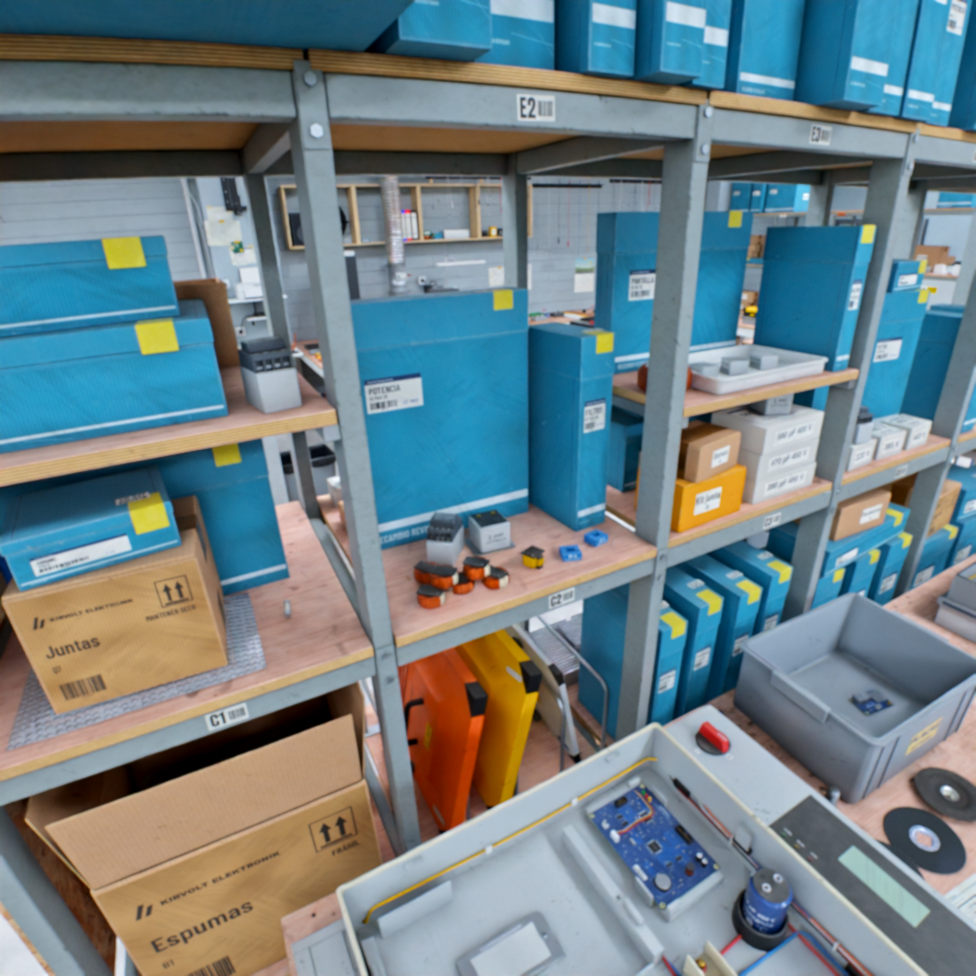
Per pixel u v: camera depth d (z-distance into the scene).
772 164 1.171
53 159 0.814
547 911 0.730
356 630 0.812
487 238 6.349
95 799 0.851
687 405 0.917
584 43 0.613
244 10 0.412
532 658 1.281
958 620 1.374
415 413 0.949
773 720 1.110
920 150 0.962
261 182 0.930
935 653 1.137
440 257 6.380
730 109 0.749
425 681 1.178
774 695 1.095
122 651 0.653
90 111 0.452
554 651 1.609
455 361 0.947
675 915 0.710
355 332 0.856
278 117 0.519
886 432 1.314
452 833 0.736
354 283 4.772
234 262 5.118
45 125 0.645
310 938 0.703
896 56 0.828
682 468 1.018
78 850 0.690
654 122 0.700
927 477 1.496
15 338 0.526
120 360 0.568
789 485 1.161
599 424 0.987
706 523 1.065
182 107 0.480
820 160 1.080
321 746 0.809
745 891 0.713
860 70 0.765
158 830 0.739
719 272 1.152
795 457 1.137
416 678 1.220
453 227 6.326
